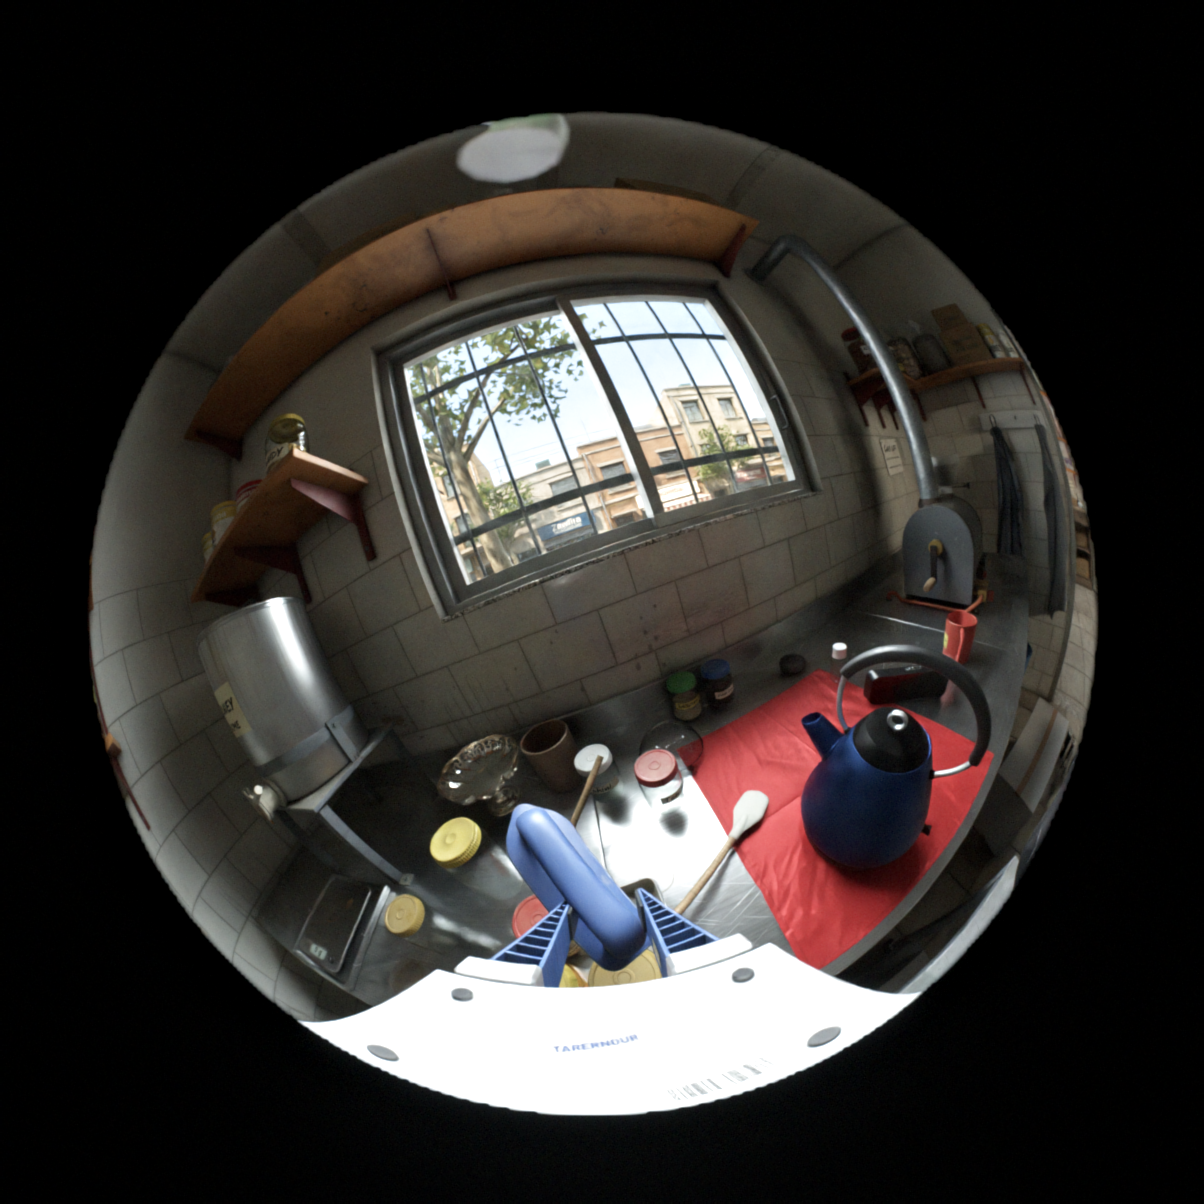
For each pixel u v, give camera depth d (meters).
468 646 0.557
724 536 0.576
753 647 0.632
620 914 0.088
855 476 0.589
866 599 0.642
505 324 0.465
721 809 0.315
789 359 0.481
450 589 0.580
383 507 0.468
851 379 0.506
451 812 0.465
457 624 0.544
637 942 0.075
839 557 0.636
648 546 0.560
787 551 0.605
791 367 0.489
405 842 0.376
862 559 0.653
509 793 0.484
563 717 0.605
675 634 0.609
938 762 0.144
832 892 0.119
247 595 0.388
